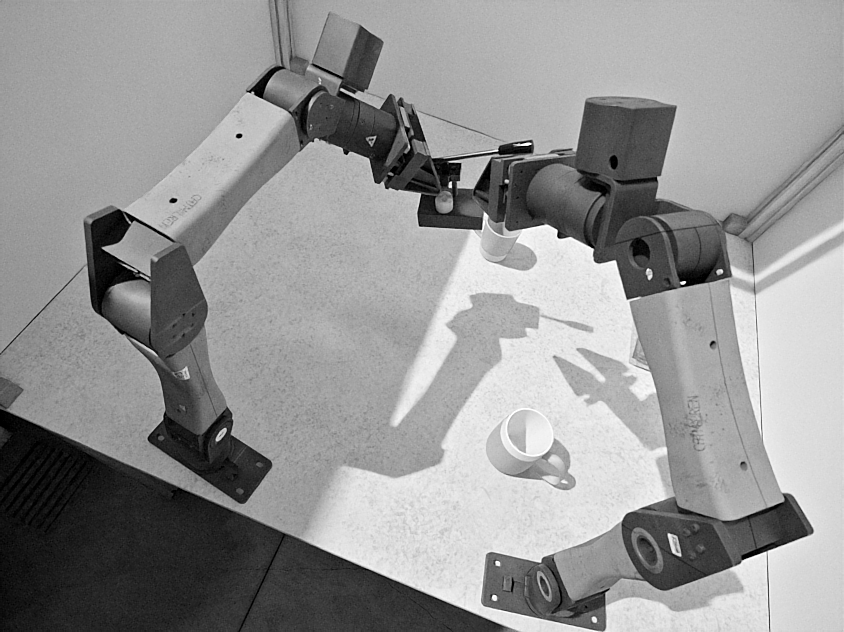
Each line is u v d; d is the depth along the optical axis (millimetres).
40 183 734
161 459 731
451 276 995
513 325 954
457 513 753
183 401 567
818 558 695
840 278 859
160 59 872
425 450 798
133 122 868
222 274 918
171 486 1468
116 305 420
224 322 866
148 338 420
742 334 1028
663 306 349
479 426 833
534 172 483
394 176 611
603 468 826
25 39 632
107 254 405
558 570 590
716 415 342
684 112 1035
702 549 335
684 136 1077
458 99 1199
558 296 1008
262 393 808
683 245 344
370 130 574
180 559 1432
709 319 347
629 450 850
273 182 1060
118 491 1502
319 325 891
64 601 1336
